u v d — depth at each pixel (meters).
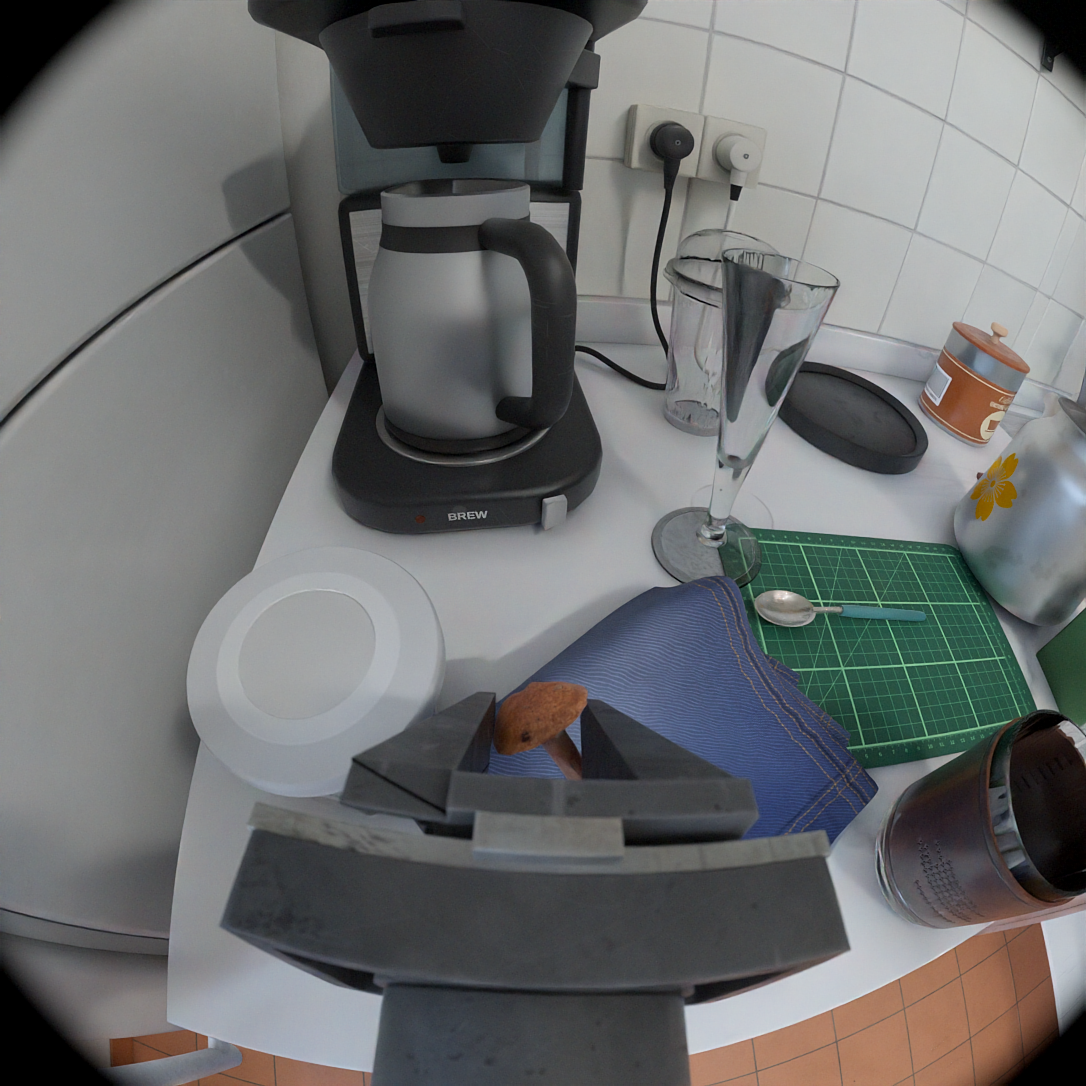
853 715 0.235
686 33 0.285
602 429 0.404
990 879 0.108
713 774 0.083
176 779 0.214
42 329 0.121
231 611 0.155
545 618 0.274
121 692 0.181
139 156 0.148
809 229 0.439
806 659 0.260
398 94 0.154
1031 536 0.249
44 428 0.133
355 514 0.301
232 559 0.312
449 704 0.235
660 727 0.214
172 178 0.182
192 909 0.144
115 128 0.121
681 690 0.219
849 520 0.349
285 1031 0.117
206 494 0.278
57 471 0.144
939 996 0.612
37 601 0.131
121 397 0.185
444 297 0.233
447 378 0.266
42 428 0.132
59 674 0.139
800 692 0.241
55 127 0.084
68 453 0.150
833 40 0.270
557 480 0.300
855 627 0.276
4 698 0.104
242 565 0.327
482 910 0.058
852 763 0.203
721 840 0.076
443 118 0.167
